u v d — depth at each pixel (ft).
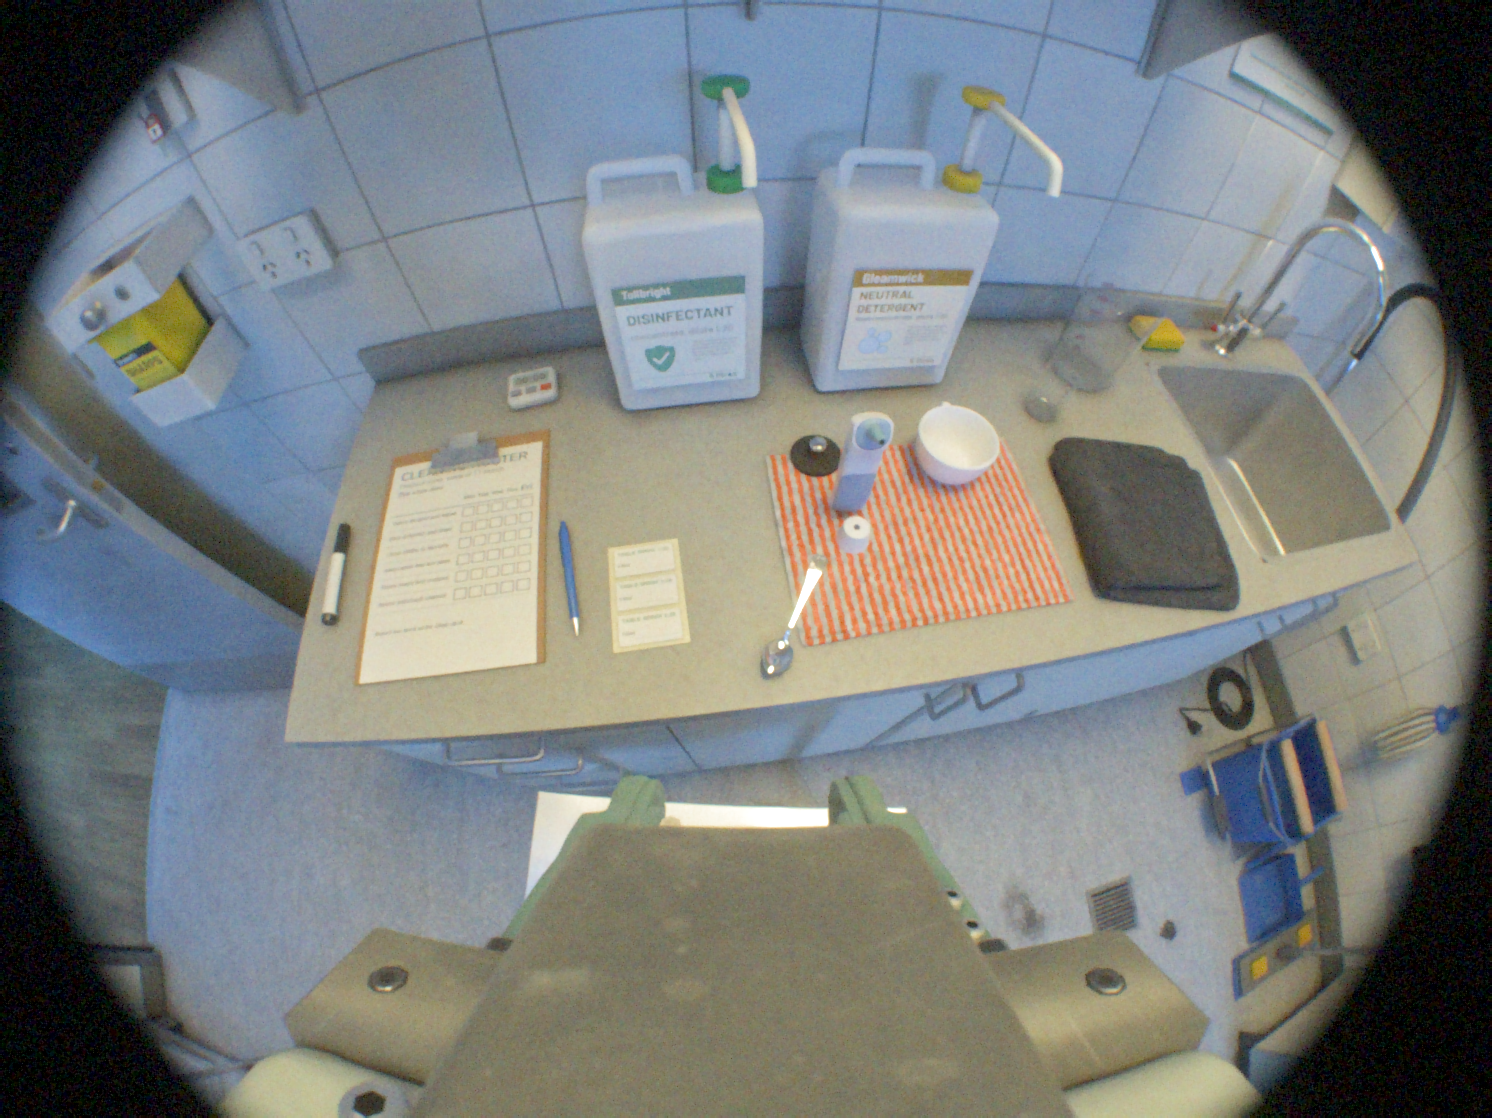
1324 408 2.344
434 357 2.335
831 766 4.293
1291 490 2.708
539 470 2.078
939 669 1.682
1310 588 1.769
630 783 0.406
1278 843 3.461
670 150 1.733
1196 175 1.767
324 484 3.063
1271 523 2.907
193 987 3.034
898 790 4.182
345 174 1.531
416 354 2.297
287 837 3.912
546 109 1.522
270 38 0.973
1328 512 2.421
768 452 2.112
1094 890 3.669
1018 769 4.214
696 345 1.918
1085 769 4.173
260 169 1.383
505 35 1.264
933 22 1.341
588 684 1.679
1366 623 3.042
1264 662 4.359
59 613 2.625
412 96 1.361
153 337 1.472
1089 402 2.254
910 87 1.564
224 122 1.161
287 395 2.381
